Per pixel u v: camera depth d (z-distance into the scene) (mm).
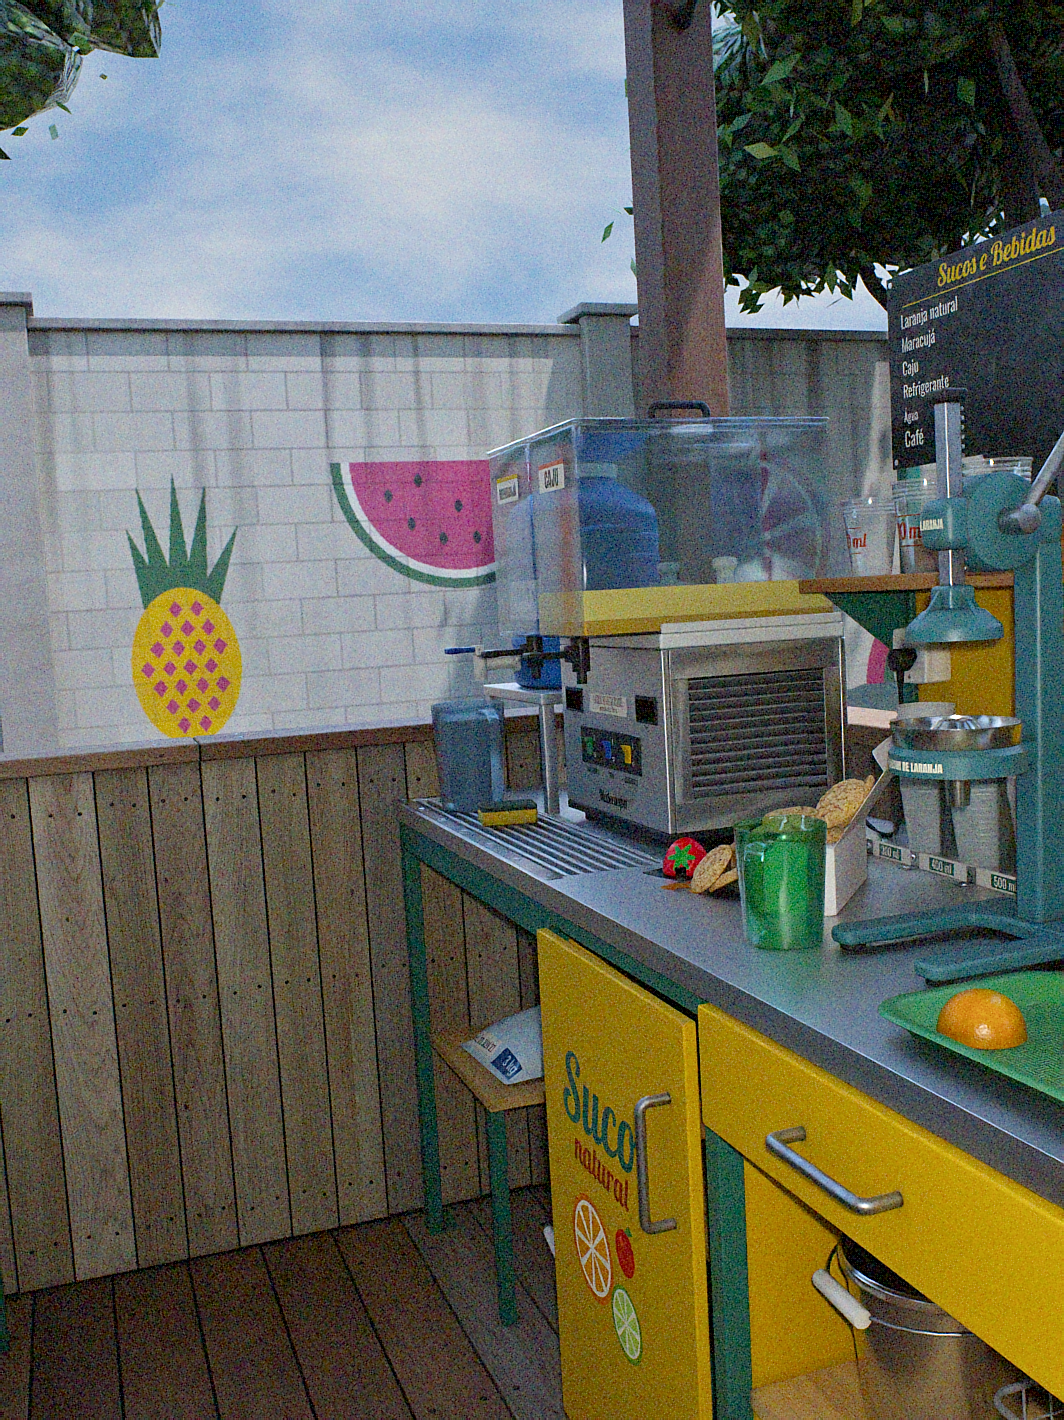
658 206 2701
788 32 5519
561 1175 1750
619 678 1981
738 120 6403
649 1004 1424
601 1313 1647
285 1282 2423
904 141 6554
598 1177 1615
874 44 5511
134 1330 2284
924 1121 975
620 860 1875
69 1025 2416
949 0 5423
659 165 2687
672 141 2692
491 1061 2344
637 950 1463
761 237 6873
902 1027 1045
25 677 6534
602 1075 1575
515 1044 2334
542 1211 2654
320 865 2555
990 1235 898
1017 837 1341
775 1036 1181
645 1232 1488
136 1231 2480
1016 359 1638
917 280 1809
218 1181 2528
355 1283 2413
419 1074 2568
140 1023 2458
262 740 2482
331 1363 2153
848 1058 1068
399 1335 2226
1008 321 1645
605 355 7465
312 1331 2252
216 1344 2226
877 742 2112
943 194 7072
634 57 2746
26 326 6491
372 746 2575
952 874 1632
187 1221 2513
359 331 7058
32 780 2366
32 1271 2421
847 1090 1068
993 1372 1213
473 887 2097
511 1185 2738
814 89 5915
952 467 1258
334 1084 2593
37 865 2379
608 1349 1634
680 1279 1405
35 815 2372
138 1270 2498
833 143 6309
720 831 1887
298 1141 2576
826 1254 1399
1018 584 1315
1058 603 1299
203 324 6777
